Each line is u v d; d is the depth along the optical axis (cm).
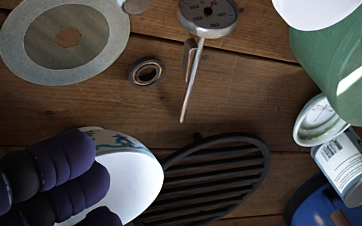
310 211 72.2
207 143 53.9
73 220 47.7
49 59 40.1
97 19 39.6
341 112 47.6
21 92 41.0
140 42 43.1
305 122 61.7
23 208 16.3
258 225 77.1
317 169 73.6
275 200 74.1
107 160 49.2
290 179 71.9
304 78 57.2
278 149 65.0
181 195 61.9
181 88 49.2
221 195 62.5
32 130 44.2
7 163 15.1
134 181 49.4
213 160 57.7
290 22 28.1
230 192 63.1
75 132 16.6
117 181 49.8
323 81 46.9
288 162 68.4
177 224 66.2
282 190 73.0
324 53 45.1
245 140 56.7
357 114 49.1
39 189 15.7
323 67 45.8
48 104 43.1
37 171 15.4
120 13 40.1
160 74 45.8
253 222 75.7
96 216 18.0
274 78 54.7
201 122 54.1
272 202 74.1
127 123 49.0
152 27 42.6
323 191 70.6
